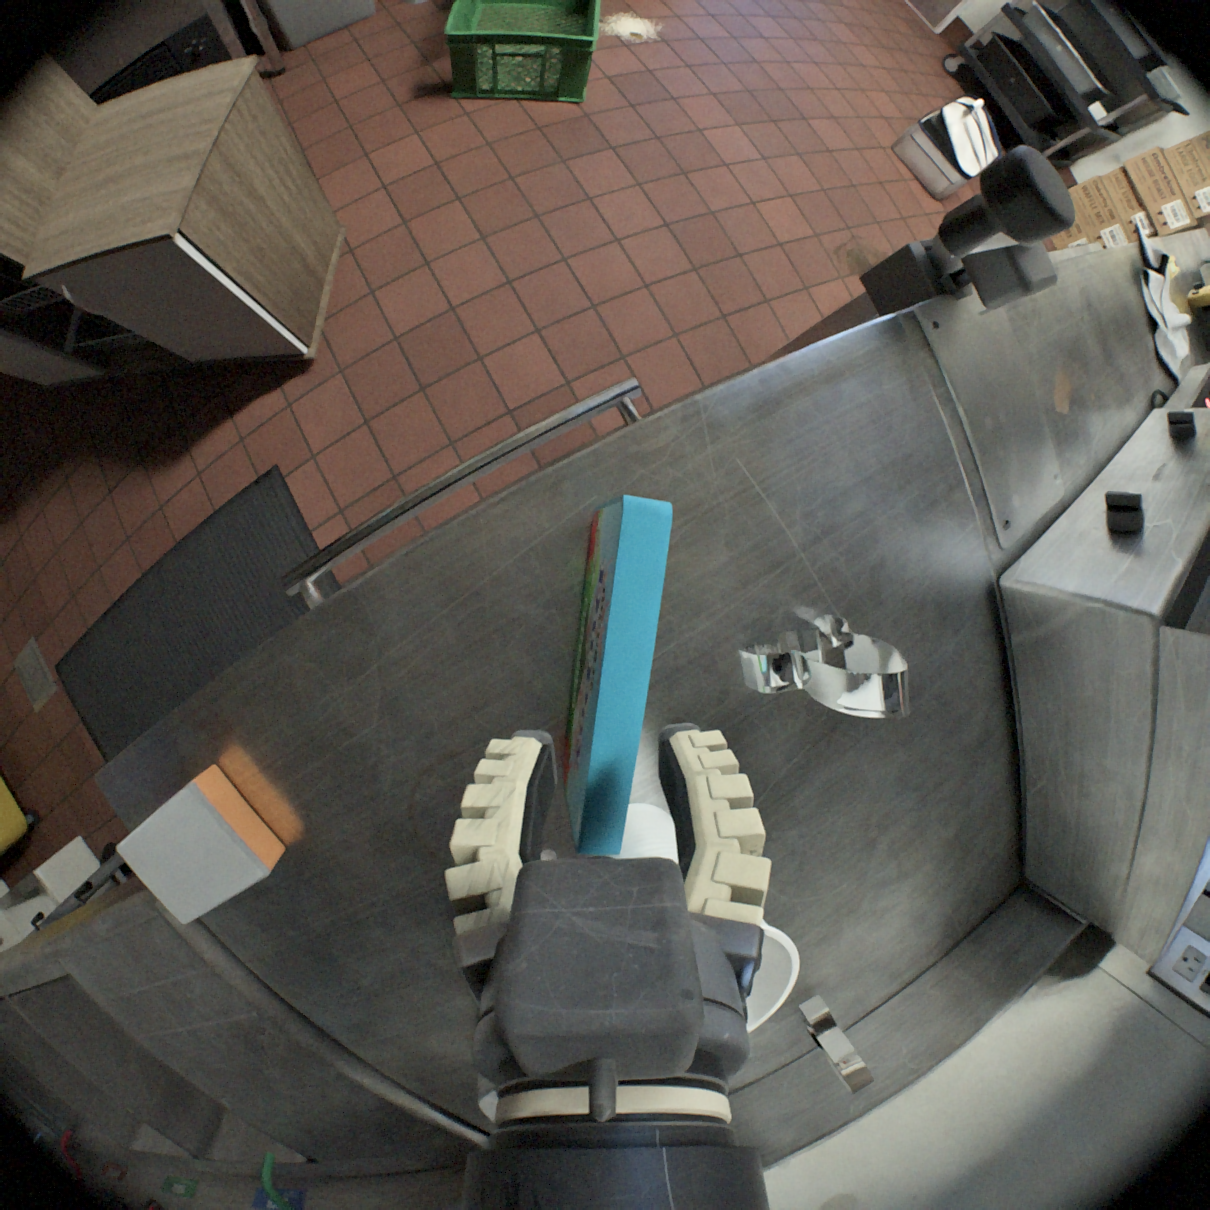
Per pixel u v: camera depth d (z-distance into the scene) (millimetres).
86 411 828
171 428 906
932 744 309
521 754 139
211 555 972
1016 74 843
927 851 329
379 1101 285
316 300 866
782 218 1107
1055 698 269
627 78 958
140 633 950
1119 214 914
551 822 262
